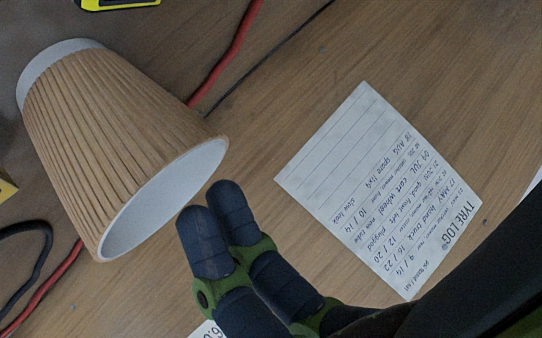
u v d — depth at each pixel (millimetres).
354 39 438
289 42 434
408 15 446
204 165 200
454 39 446
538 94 445
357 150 422
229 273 84
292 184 415
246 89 425
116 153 114
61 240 315
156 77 249
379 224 414
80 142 116
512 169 430
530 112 441
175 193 206
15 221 211
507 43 451
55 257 332
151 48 211
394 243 413
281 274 92
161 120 129
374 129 426
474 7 454
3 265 238
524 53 451
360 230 413
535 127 439
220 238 88
